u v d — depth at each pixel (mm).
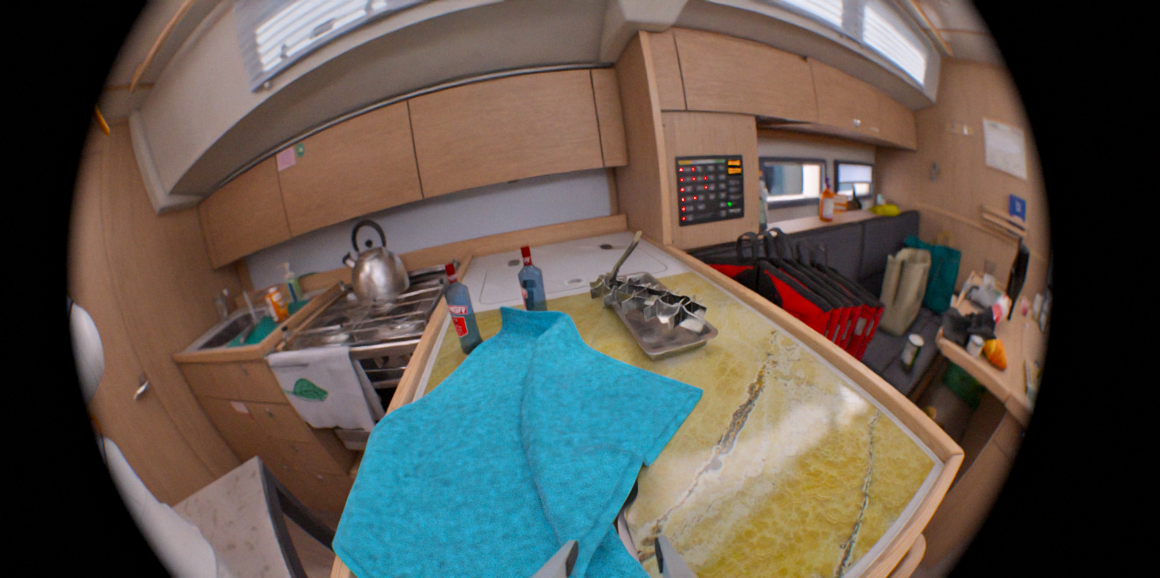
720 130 764
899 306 705
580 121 900
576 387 370
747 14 550
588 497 199
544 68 857
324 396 571
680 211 826
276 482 288
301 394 570
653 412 308
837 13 443
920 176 928
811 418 233
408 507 212
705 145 774
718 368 357
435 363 465
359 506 189
